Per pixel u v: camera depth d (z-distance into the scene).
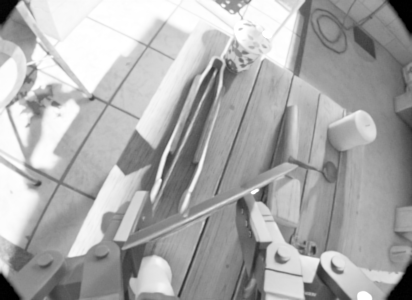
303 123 0.456
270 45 0.365
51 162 0.817
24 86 0.854
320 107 0.489
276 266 0.065
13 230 0.702
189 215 0.063
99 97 0.951
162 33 1.157
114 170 0.312
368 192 1.325
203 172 0.355
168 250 0.305
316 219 0.400
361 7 1.821
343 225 0.416
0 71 0.554
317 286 0.063
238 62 0.392
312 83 1.429
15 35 0.894
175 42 1.166
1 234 0.680
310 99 0.485
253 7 1.476
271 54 1.380
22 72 0.573
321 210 0.409
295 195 0.348
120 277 0.059
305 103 0.475
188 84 0.392
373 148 1.466
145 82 1.043
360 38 1.893
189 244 0.317
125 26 1.098
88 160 0.865
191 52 0.415
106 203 0.296
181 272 0.302
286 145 0.386
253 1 1.496
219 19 1.326
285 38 1.480
